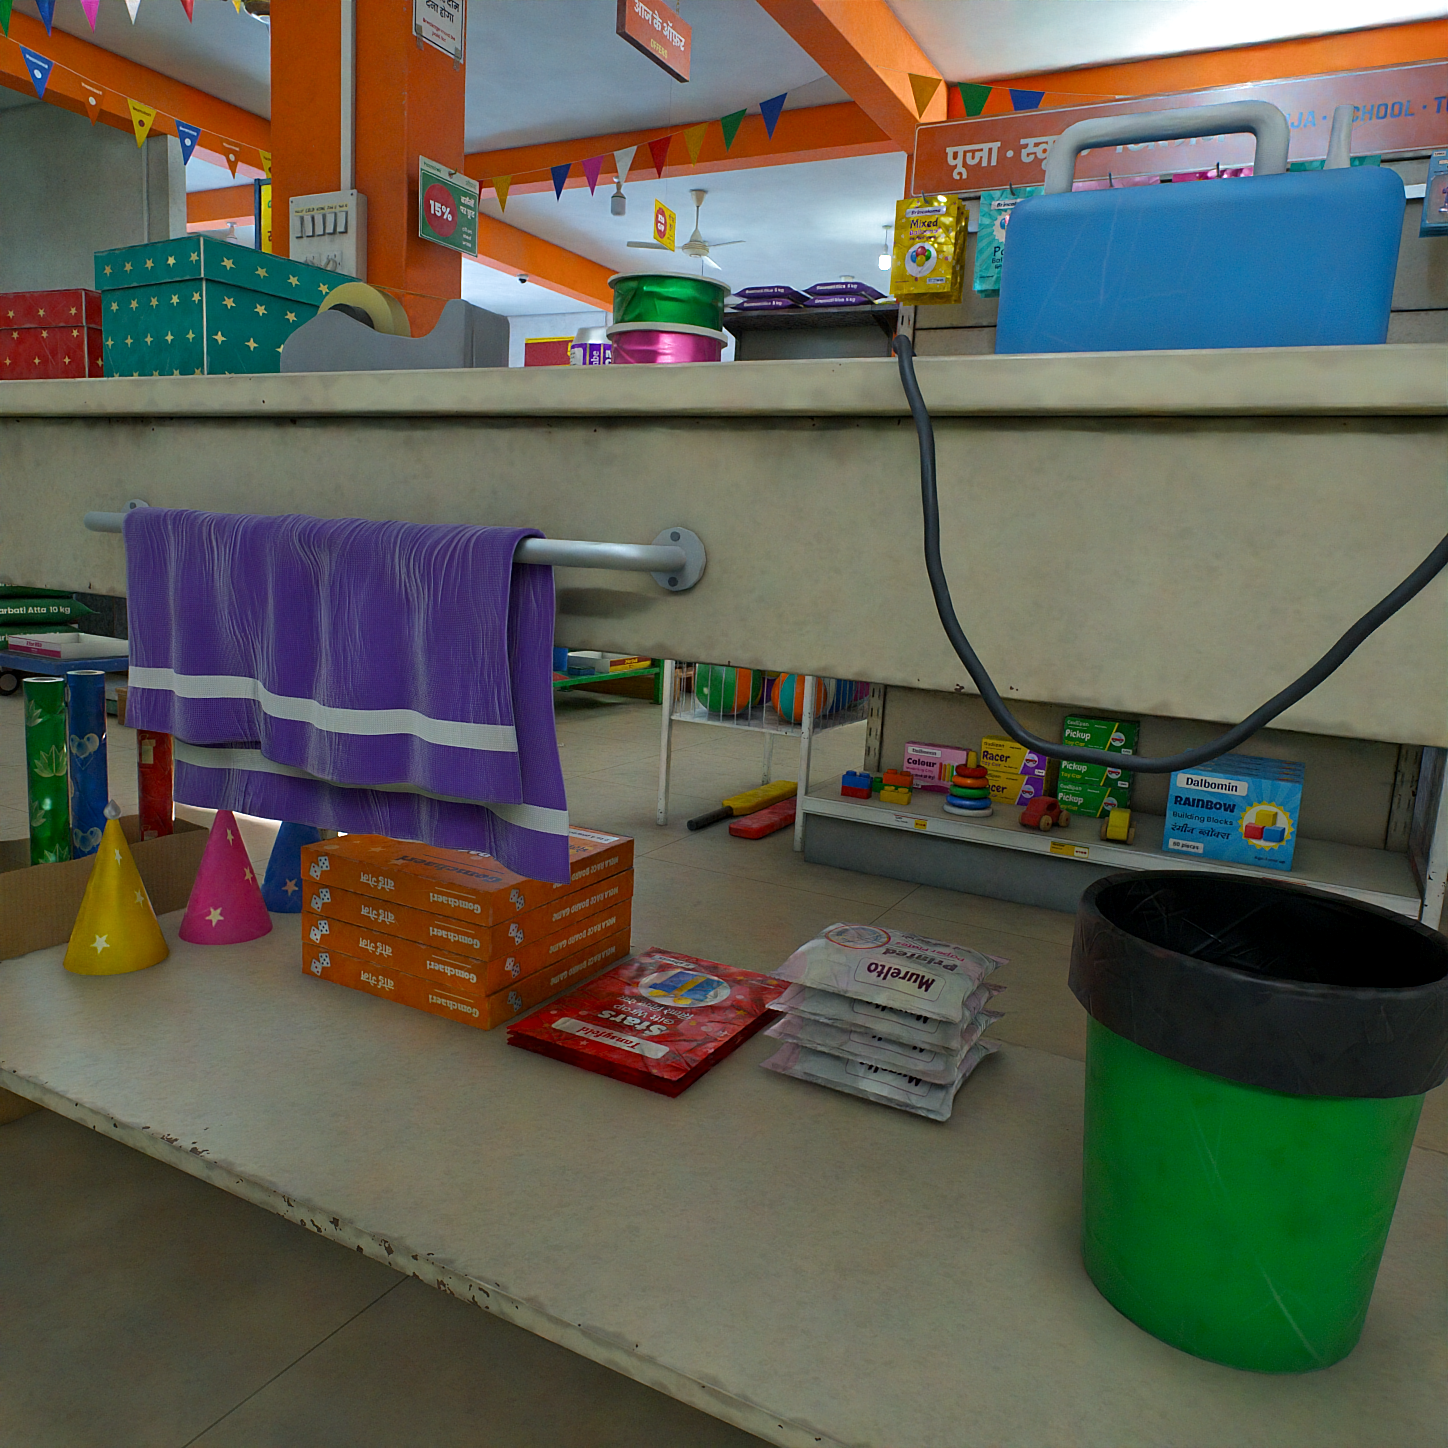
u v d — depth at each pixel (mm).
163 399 757
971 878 2388
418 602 624
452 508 670
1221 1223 680
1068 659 512
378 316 764
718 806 3057
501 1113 952
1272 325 572
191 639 701
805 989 1054
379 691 637
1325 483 456
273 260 874
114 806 1206
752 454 574
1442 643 443
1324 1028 629
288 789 722
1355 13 5220
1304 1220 667
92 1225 1120
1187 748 2418
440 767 617
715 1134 939
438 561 606
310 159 2700
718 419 581
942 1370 682
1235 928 845
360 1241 788
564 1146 907
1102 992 715
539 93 6731
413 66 2551
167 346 864
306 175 2712
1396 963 763
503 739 605
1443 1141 1446
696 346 648
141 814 1452
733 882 2378
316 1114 934
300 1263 1081
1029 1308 743
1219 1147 672
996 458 517
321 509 720
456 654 608
